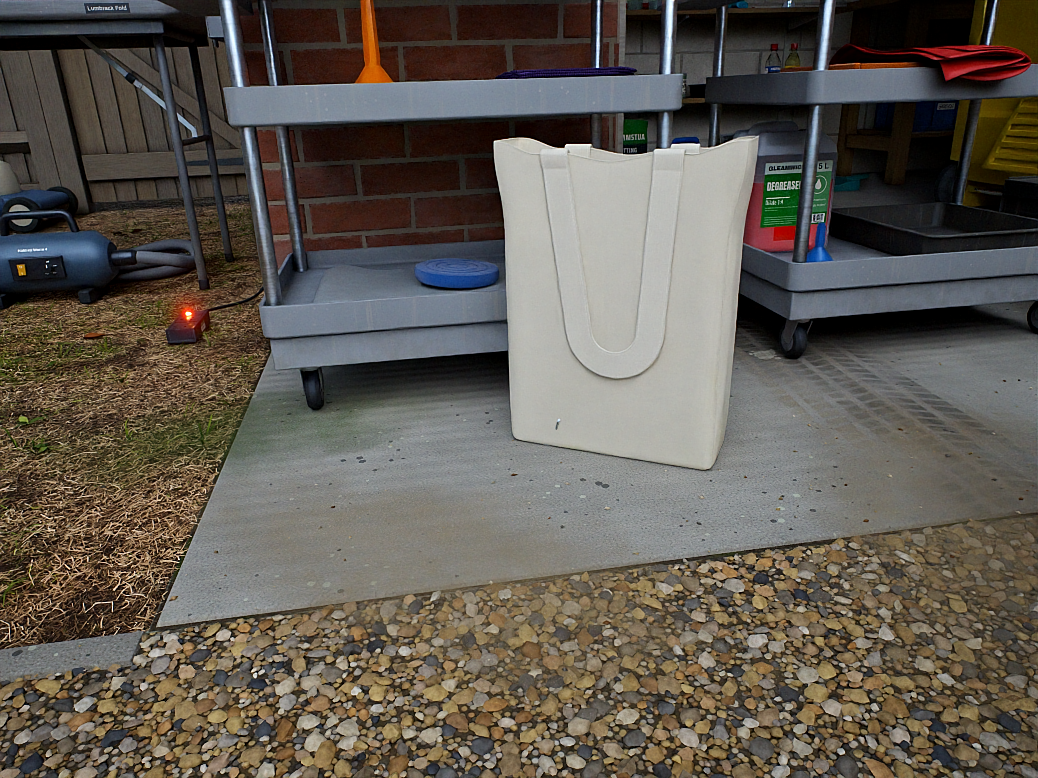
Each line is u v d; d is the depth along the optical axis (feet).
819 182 5.005
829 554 2.817
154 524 3.148
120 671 2.359
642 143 12.631
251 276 7.576
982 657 2.295
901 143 12.404
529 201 3.282
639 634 2.444
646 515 3.086
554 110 3.665
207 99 12.148
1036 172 8.179
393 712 2.159
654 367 3.306
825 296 4.462
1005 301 4.693
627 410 3.438
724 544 2.874
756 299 4.869
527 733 2.069
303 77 4.946
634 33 12.773
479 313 3.971
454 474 3.471
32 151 11.858
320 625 2.521
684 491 3.261
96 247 6.632
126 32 6.028
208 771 1.993
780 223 5.063
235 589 2.702
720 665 2.284
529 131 5.315
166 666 2.356
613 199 3.129
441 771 1.958
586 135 5.394
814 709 2.111
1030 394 4.141
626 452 3.537
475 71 5.115
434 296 3.896
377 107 3.522
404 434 3.899
